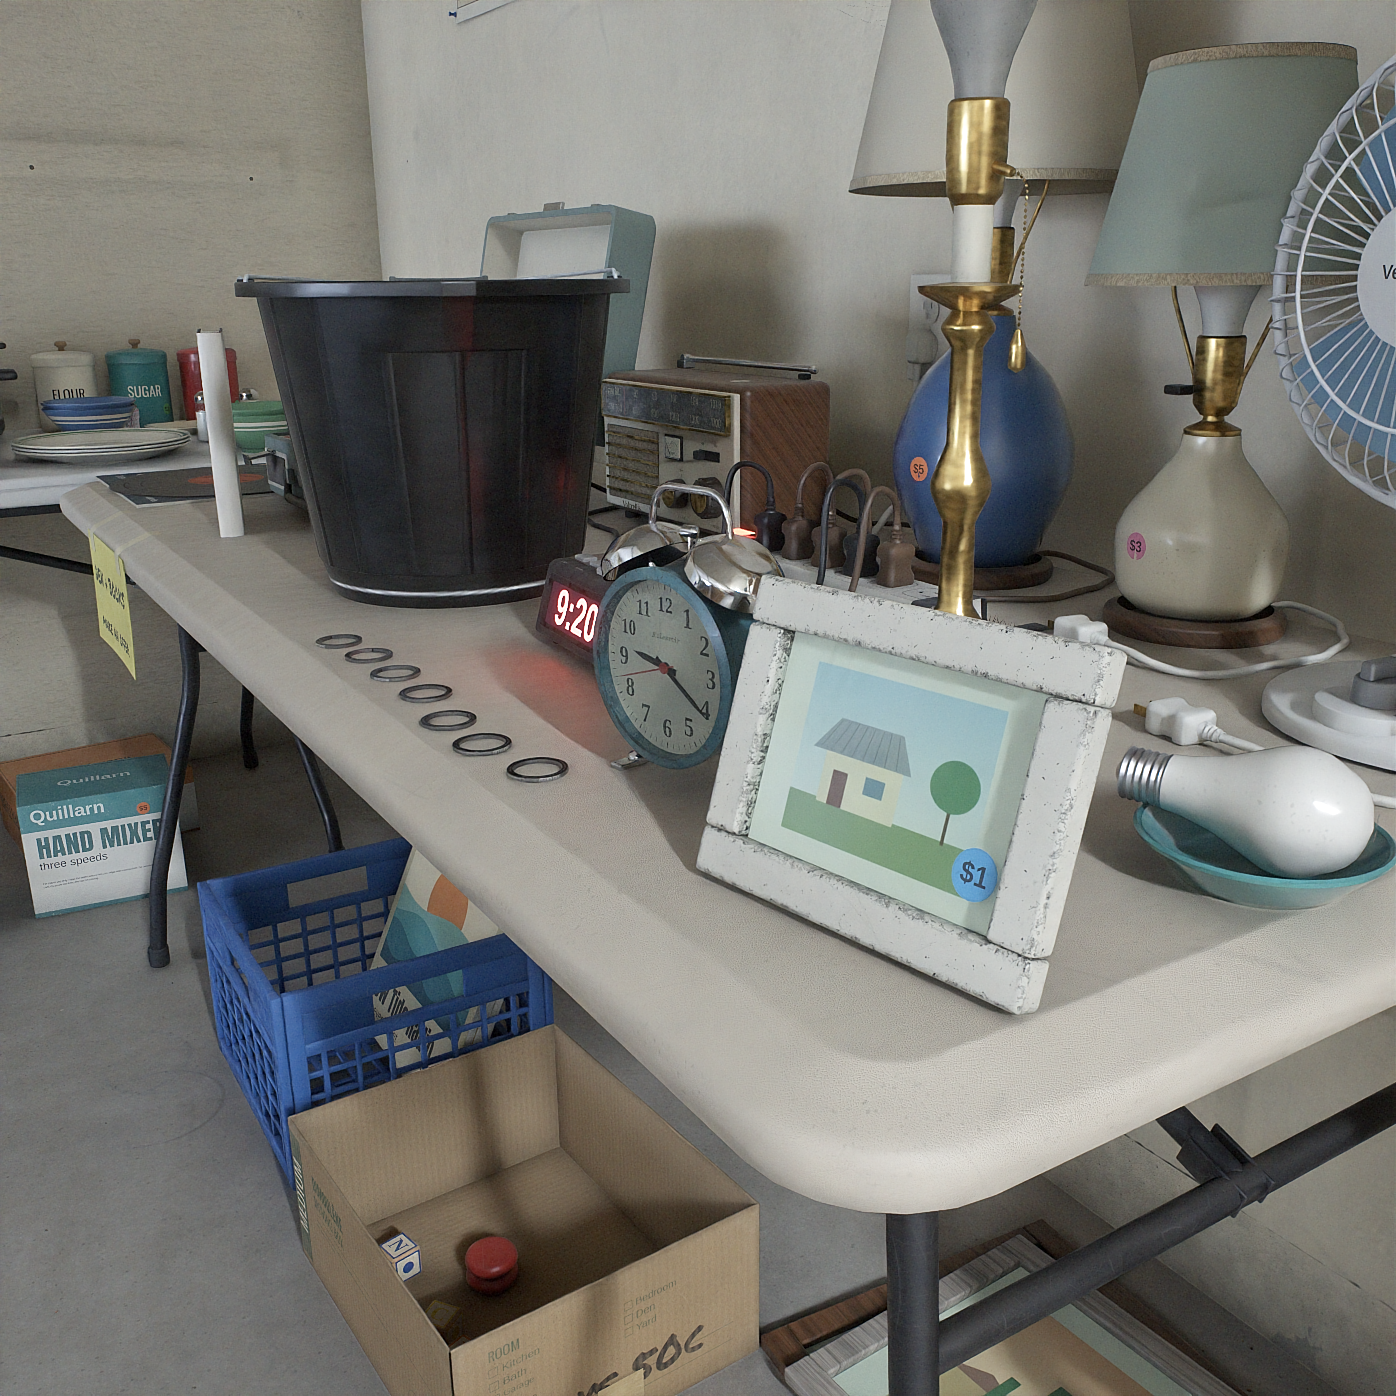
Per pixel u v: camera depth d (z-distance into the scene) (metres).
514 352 1.066
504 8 2.233
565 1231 1.483
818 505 1.389
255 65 2.694
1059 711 0.494
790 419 1.343
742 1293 1.286
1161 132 0.916
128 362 2.521
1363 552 1.104
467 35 2.370
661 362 1.996
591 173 2.079
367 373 1.053
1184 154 0.902
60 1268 1.440
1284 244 0.820
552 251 1.747
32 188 2.544
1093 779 0.495
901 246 1.513
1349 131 0.892
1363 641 1.012
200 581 1.268
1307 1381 1.278
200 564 1.330
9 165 2.516
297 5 2.707
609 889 0.616
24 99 2.502
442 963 1.586
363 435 1.077
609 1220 1.499
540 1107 1.596
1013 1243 1.417
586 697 0.895
